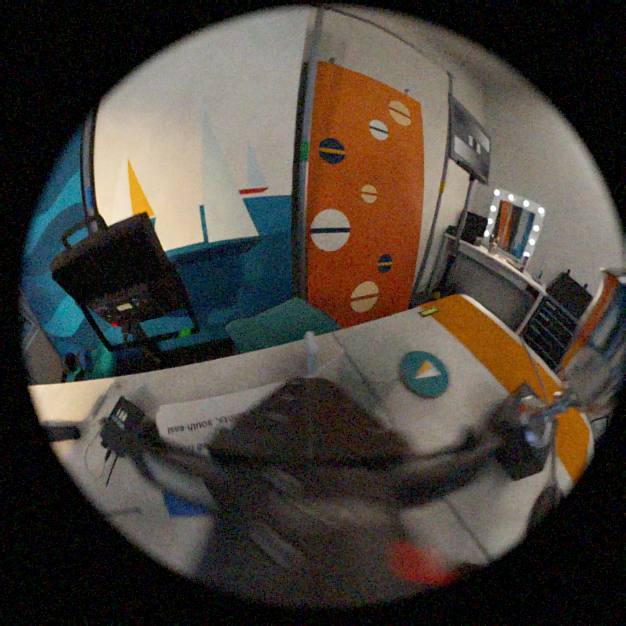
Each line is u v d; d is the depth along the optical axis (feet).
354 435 0.186
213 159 1.567
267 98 1.279
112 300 0.862
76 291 0.582
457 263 6.461
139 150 0.941
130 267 0.851
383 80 1.818
